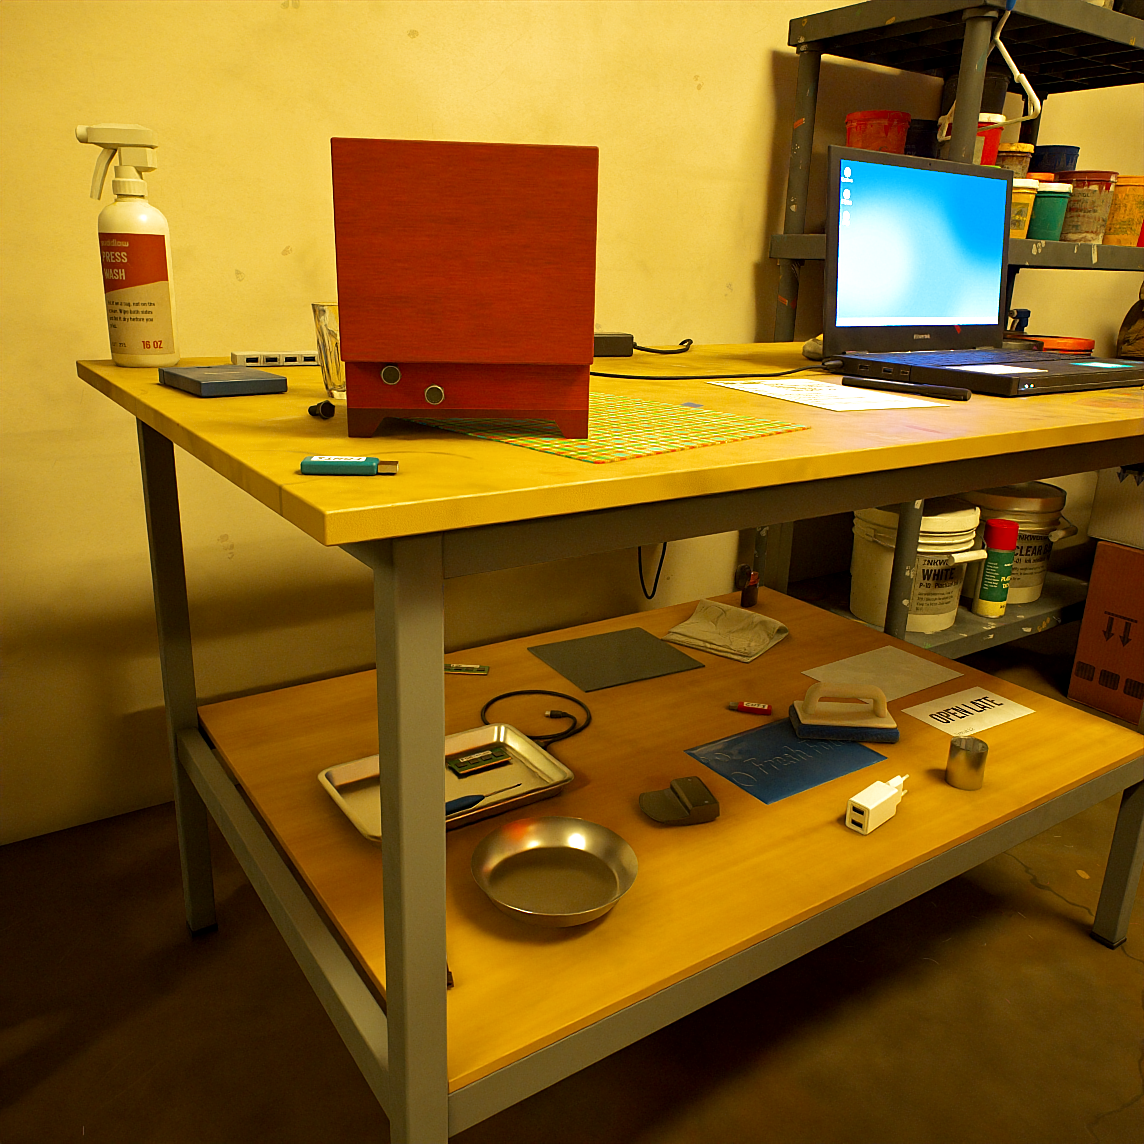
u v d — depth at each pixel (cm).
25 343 130.5
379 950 80.7
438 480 55.7
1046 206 176.3
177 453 145.2
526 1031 72.8
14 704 141.7
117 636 147.3
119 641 147.7
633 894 89.0
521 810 101.9
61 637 142.9
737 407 88.5
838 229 118.1
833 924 90.9
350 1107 103.1
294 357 108.8
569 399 68.4
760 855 95.5
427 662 57.5
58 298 131.3
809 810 103.7
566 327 64.9
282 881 91.1
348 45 143.7
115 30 127.0
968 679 138.7
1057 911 138.8
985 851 104.1
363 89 146.5
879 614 197.0
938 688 135.3
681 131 180.6
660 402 89.1
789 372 114.9
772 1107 104.8
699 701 128.8
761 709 125.4
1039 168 212.9
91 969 121.5
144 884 138.0
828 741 119.0
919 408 91.9
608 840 92.0
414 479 55.7
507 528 58.7
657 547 204.6
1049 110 239.6
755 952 85.0
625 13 167.7
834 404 91.8
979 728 123.7
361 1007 76.2
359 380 66.7
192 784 122.0
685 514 66.6
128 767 153.6
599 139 171.3
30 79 123.3
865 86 203.4
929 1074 109.8
